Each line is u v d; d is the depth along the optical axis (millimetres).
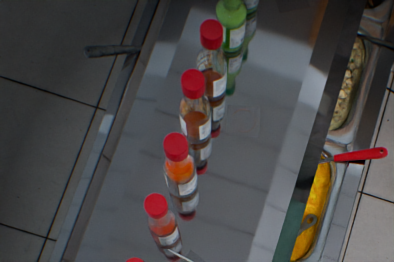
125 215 885
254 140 927
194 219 895
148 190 895
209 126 876
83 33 2229
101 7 2255
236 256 892
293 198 933
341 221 1344
